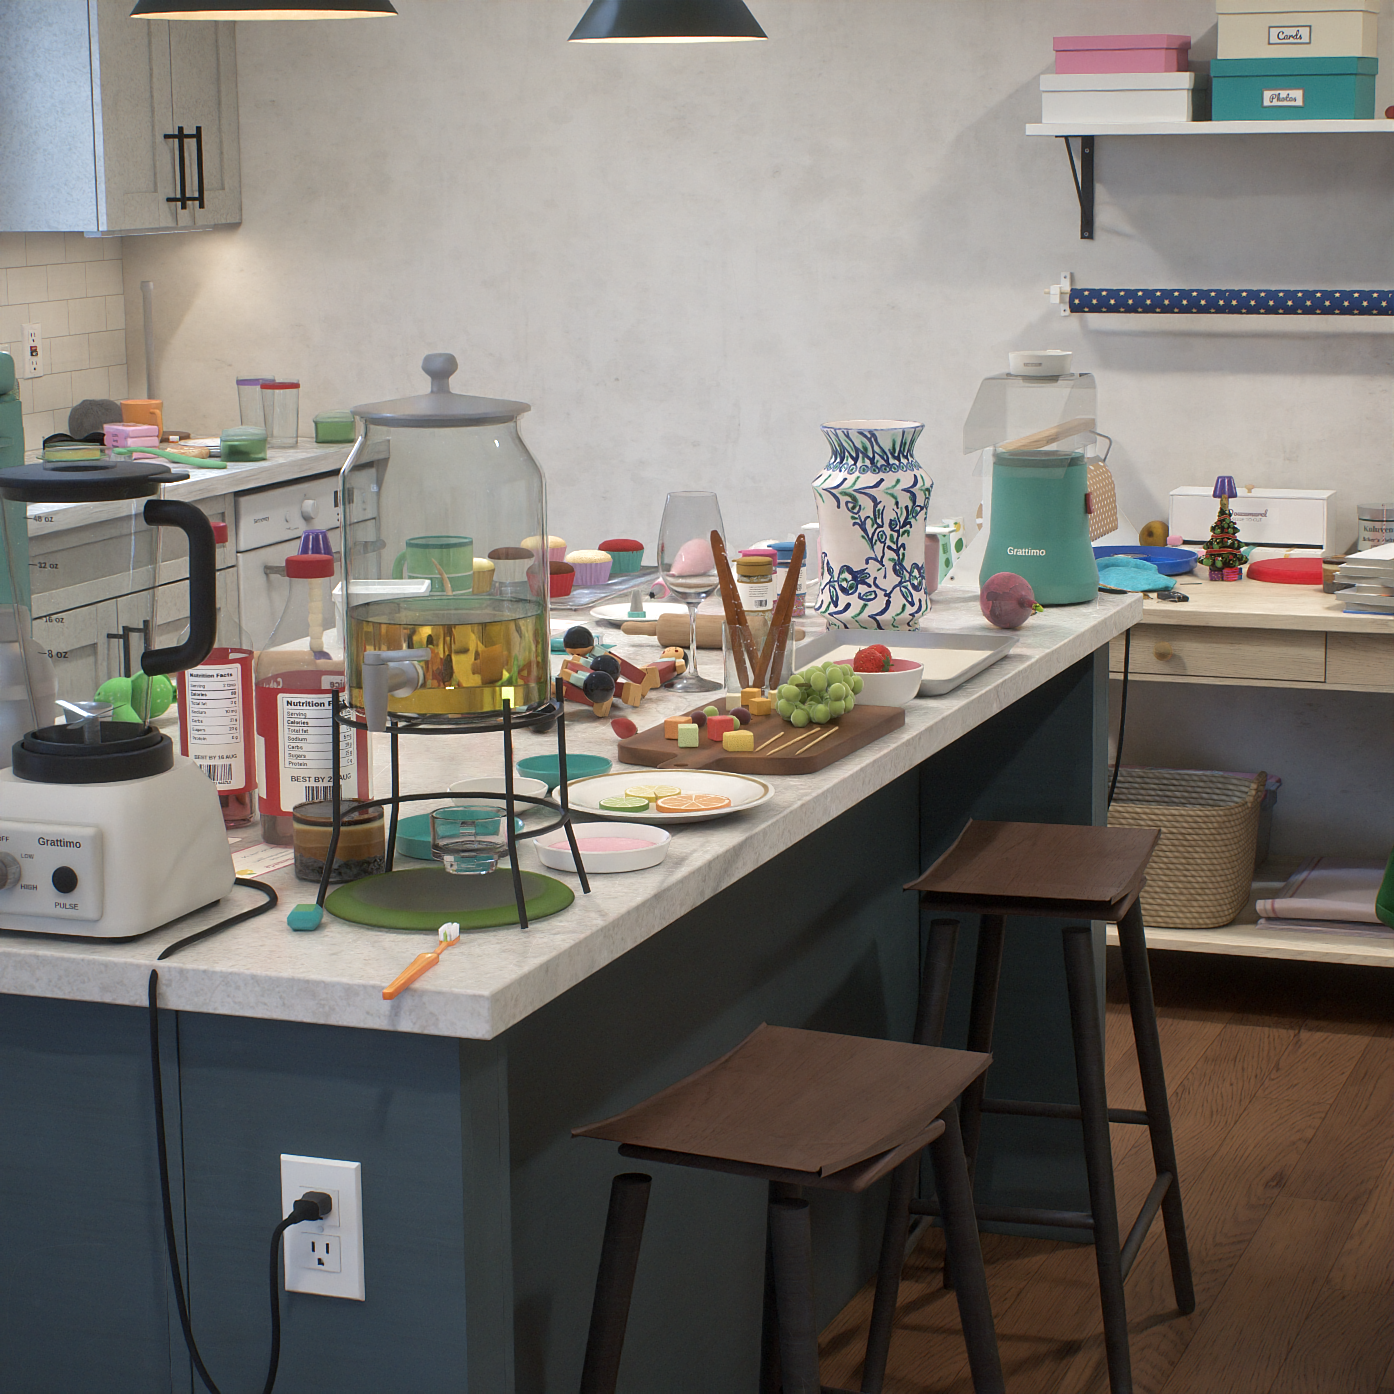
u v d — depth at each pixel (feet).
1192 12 19.879
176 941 8.454
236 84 22.264
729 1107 9.837
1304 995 18.938
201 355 22.750
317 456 21.325
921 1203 12.589
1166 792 19.425
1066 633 13.414
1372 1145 16.145
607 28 12.613
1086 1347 13.519
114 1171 8.512
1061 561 14.129
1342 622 17.560
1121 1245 14.746
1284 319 19.998
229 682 9.726
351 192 22.120
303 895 8.949
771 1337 10.724
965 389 20.804
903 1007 14.628
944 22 20.444
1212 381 20.224
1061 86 19.492
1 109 20.886
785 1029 10.527
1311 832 20.489
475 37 21.600
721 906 12.260
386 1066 8.163
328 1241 8.290
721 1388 12.544
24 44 20.744
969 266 20.656
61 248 22.084
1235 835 18.459
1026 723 14.446
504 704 8.448
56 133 20.771
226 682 9.722
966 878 12.800
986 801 14.576
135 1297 8.557
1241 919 18.762
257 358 22.596
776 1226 9.231
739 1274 12.676
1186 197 20.086
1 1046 8.573
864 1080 10.071
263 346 22.563
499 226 21.771
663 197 21.317
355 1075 8.200
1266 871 19.960
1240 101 19.167
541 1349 10.805
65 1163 8.564
